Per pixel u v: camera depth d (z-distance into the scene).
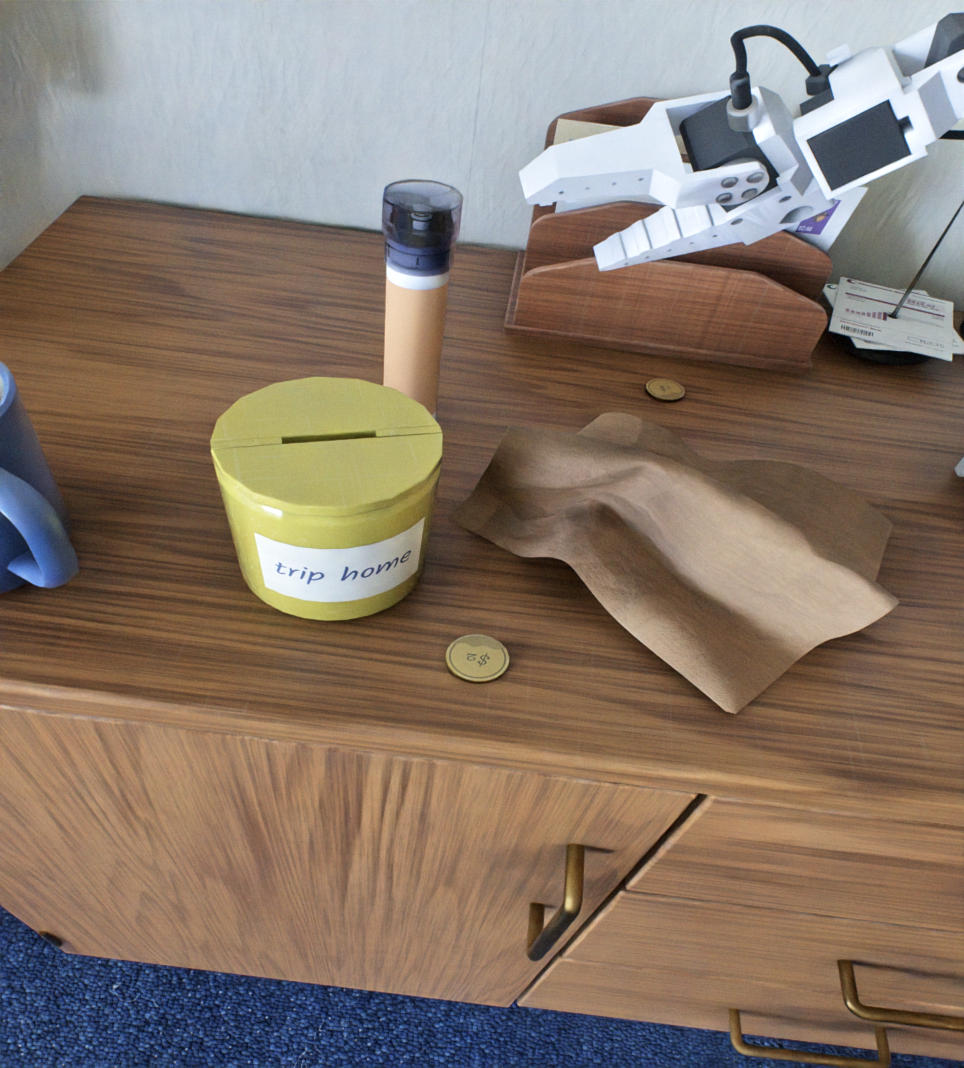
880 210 0.574
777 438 0.489
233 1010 0.937
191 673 0.343
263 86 0.548
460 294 0.565
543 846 0.425
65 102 0.570
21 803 0.452
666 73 0.518
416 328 0.405
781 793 0.339
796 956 0.551
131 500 0.406
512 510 0.421
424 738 0.335
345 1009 0.949
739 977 0.616
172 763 0.384
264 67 0.539
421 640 0.366
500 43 0.514
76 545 0.384
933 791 0.339
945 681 0.378
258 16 0.515
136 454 0.429
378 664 0.355
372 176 0.591
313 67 0.536
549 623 0.379
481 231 0.616
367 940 0.638
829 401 0.520
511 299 0.553
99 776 0.407
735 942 0.538
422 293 0.389
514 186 0.586
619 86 0.527
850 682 0.372
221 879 0.537
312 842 0.457
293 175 0.596
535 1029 0.953
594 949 0.590
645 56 0.512
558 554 0.382
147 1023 0.921
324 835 0.446
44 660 0.341
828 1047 0.969
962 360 0.568
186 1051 0.906
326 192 0.604
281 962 0.742
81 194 0.624
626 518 0.404
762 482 0.431
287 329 0.518
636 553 0.397
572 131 0.498
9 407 0.310
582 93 0.532
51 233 0.569
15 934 0.969
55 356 0.478
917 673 0.379
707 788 0.343
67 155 0.600
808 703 0.362
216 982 0.955
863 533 0.425
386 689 0.347
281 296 0.543
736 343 0.525
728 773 0.336
